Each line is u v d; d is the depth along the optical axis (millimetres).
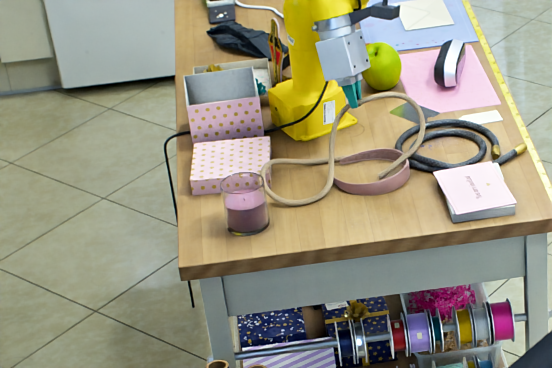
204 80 2979
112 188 4644
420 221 2626
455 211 2604
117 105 5140
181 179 2816
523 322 3884
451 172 2722
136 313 4044
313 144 2898
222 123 2883
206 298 2633
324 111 2905
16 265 4297
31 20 5071
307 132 2909
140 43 5131
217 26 3352
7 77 5242
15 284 4211
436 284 2699
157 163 4763
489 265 2692
